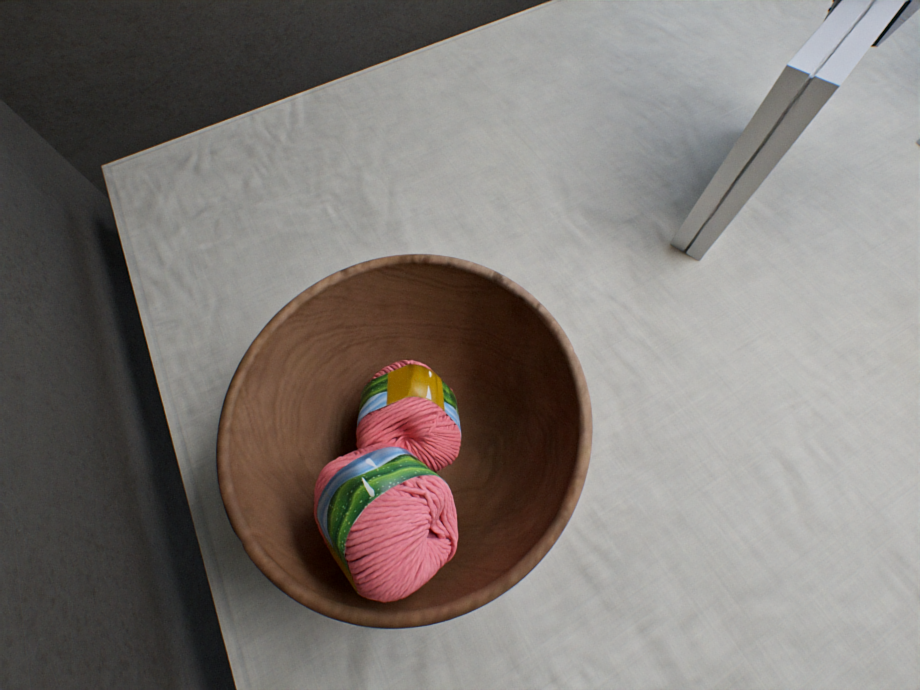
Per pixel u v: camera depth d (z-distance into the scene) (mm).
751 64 650
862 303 475
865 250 504
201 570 509
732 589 365
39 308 468
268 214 555
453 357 416
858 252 503
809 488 397
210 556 388
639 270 502
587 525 389
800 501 392
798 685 337
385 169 582
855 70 637
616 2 728
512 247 521
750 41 673
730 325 469
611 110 617
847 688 335
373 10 744
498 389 397
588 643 352
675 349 459
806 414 426
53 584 332
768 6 710
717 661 345
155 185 582
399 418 315
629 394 440
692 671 342
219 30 660
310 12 701
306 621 365
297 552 289
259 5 660
